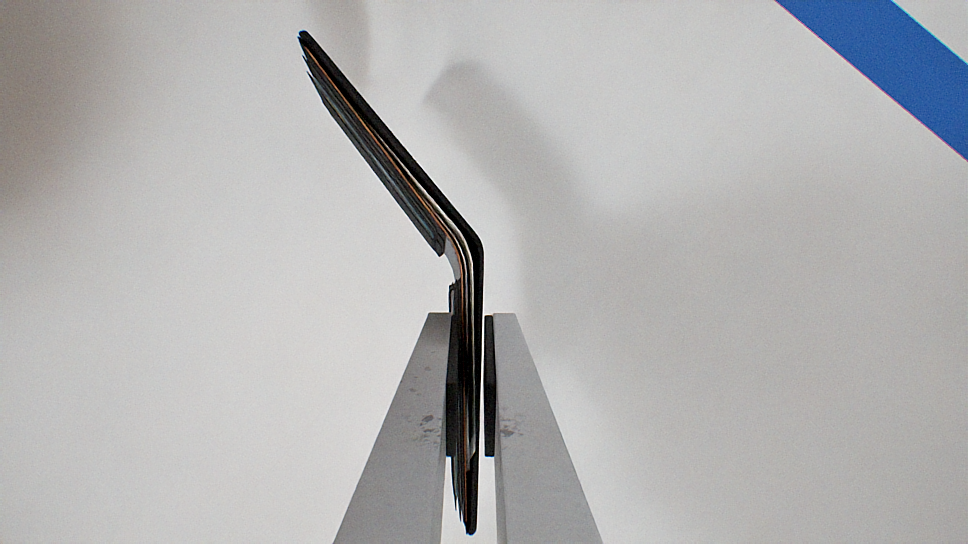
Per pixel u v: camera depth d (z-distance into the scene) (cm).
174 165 29.9
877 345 30.5
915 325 30.5
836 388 30.6
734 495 30.9
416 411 11.8
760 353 30.5
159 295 30.2
